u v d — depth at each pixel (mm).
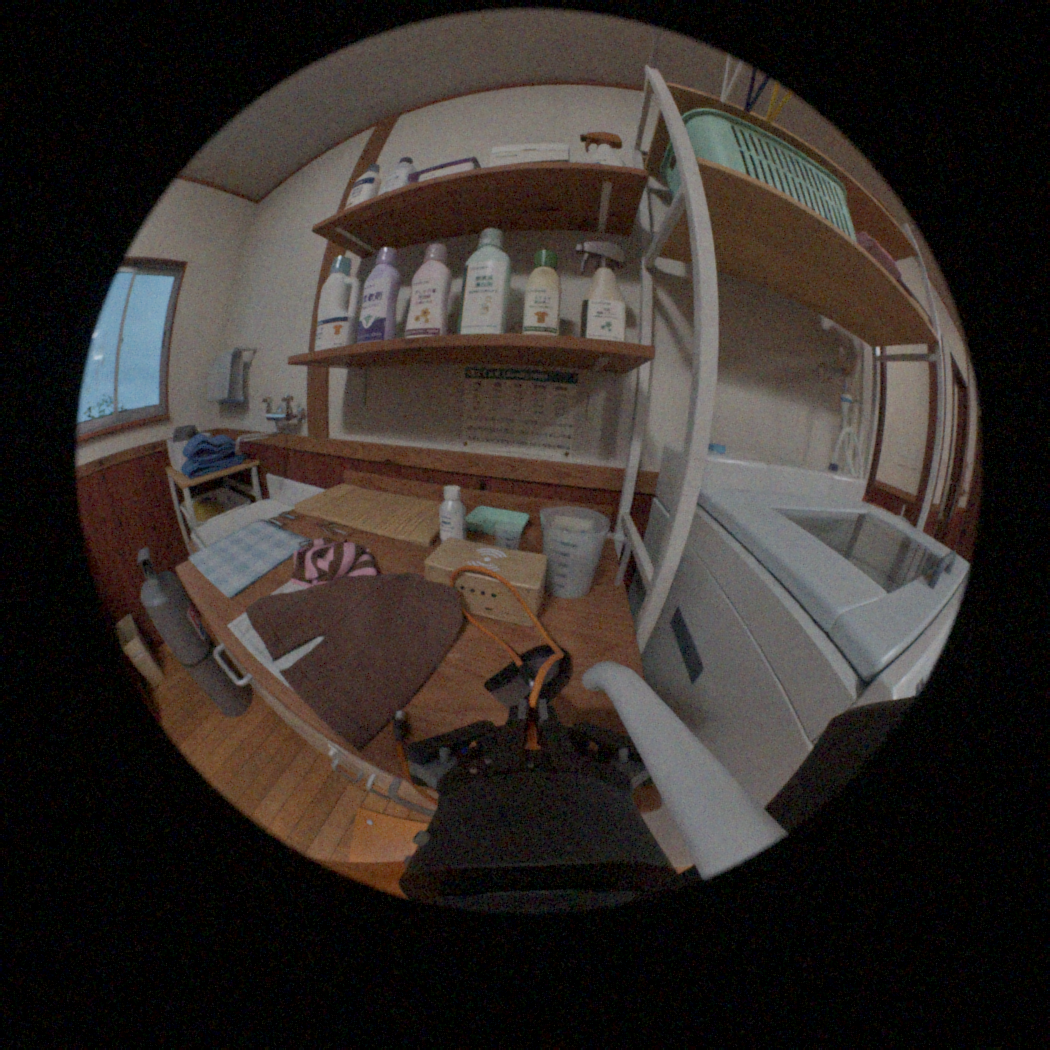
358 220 386
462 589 311
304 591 261
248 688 446
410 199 355
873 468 430
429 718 167
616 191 326
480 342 376
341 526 486
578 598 367
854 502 301
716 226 277
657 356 533
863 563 238
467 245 535
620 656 258
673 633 316
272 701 215
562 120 383
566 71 244
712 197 214
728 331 486
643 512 605
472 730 103
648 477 576
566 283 527
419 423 652
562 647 275
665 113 138
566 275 523
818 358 438
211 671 292
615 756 81
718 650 201
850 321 309
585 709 191
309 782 241
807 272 264
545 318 410
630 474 536
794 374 468
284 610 218
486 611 313
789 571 150
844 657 64
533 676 214
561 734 97
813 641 91
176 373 513
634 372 550
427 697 190
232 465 683
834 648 76
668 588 285
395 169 363
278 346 684
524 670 220
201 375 678
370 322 455
